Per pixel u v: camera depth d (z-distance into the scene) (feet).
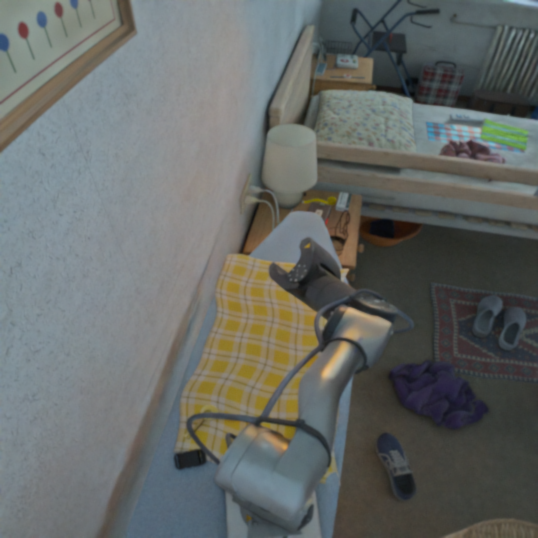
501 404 5.601
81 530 2.143
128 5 1.606
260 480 1.094
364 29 10.256
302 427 1.144
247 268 3.642
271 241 3.861
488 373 5.884
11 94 1.164
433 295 6.807
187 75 2.524
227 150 3.790
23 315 1.457
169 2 2.067
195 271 3.502
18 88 1.185
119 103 1.825
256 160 5.230
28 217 1.395
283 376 2.987
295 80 6.079
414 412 5.466
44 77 1.283
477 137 6.928
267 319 3.305
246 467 1.112
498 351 6.131
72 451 1.947
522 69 9.870
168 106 2.347
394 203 6.265
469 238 7.718
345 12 10.001
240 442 1.150
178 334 3.344
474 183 6.098
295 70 5.823
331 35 10.549
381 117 6.478
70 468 1.948
